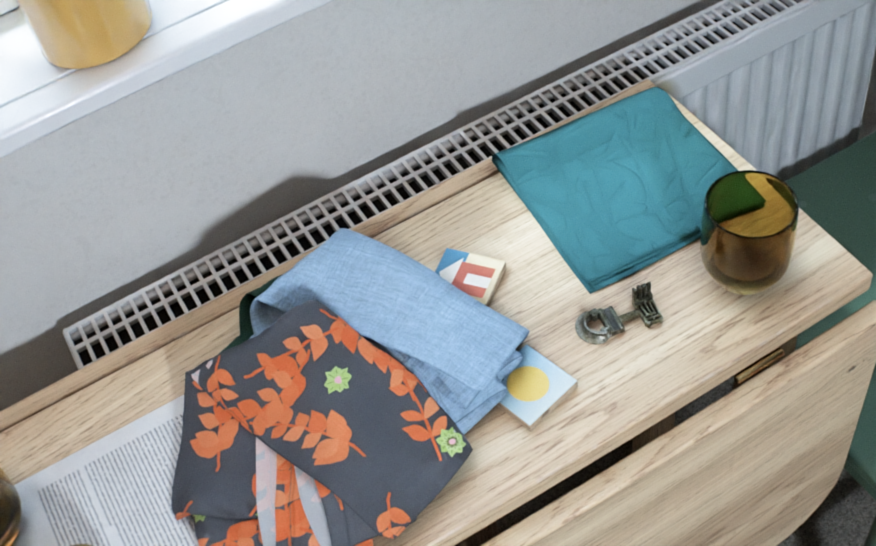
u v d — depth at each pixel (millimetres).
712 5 1327
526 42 1206
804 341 1263
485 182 1080
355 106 1137
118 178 1038
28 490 914
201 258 1114
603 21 1247
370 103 1145
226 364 908
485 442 897
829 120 1447
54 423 955
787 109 1387
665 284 977
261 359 904
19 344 1099
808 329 1273
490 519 868
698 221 1012
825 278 961
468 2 1127
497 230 1039
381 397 887
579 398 914
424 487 856
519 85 1243
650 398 906
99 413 957
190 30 952
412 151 1222
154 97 1002
